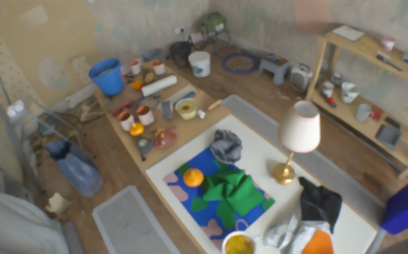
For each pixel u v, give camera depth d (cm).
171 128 111.2
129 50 273.6
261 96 230.8
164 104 110.8
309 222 67.6
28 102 146.5
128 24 250.6
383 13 127.7
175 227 148.4
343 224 68.3
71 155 143.7
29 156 159.1
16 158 189.2
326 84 184.2
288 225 70.1
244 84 247.9
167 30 291.5
